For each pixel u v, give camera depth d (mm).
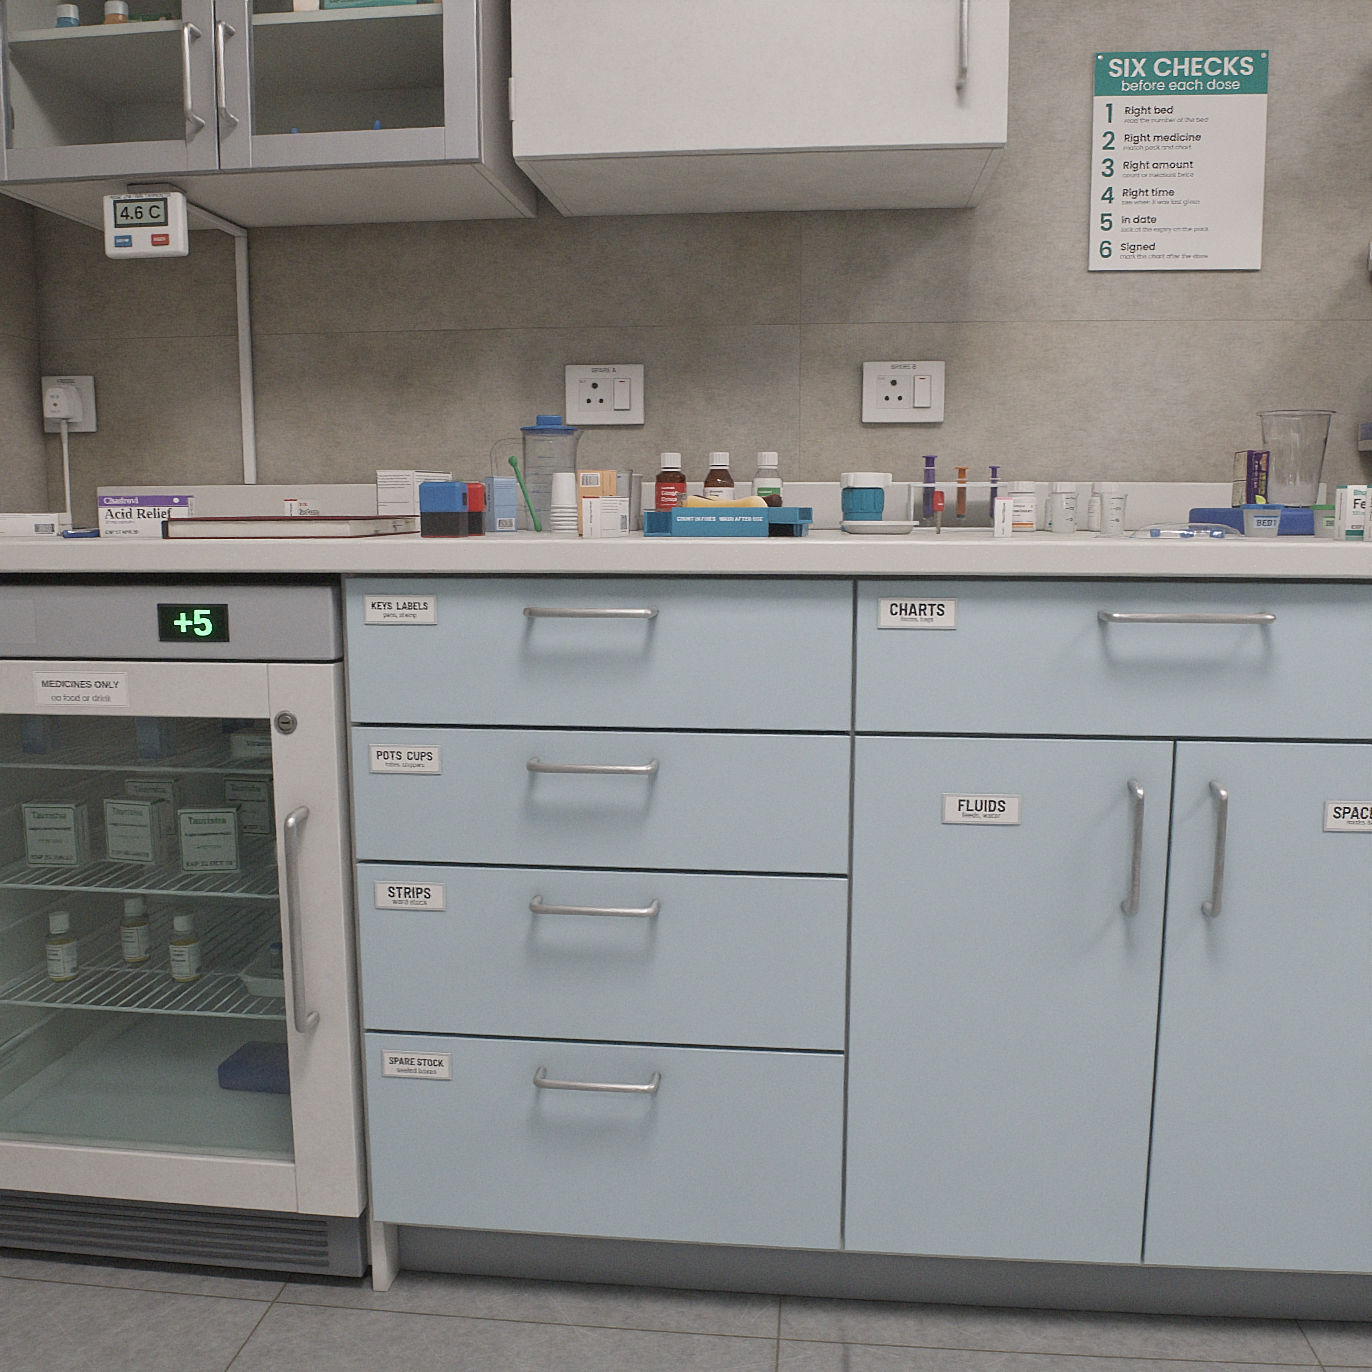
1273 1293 1423
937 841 1324
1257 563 1232
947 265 1799
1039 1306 1454
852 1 1463
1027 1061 1348
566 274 1857
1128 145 1744
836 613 1302
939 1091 1363
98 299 1936
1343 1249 1340
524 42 1508
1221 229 1747
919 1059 1360
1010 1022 1343
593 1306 1467
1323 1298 1417
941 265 1799
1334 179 1727
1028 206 1776
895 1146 1377
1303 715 1267
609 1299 1480
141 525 1503
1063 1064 1344
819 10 1468
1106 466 1814
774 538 1340
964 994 1344
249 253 1902
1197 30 1719
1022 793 1308
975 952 1337
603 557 1300
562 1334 1415
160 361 1940
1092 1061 1340
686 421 1868
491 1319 1441
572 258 1853
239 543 1339
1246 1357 1363
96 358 1950
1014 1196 1370
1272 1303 1424
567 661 1339
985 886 1326
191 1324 1424
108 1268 1529
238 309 1901
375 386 1910
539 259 1858
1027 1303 1455
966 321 1807
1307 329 1759
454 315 1882
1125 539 1321
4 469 1878
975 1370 1351
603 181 1641
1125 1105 1343
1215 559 1236
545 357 1877
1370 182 1722
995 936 1332
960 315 1806
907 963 1346
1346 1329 1406
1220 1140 1337
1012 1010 1341
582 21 1498
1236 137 1727
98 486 1978
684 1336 1412
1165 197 1749
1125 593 1269
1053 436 1816
